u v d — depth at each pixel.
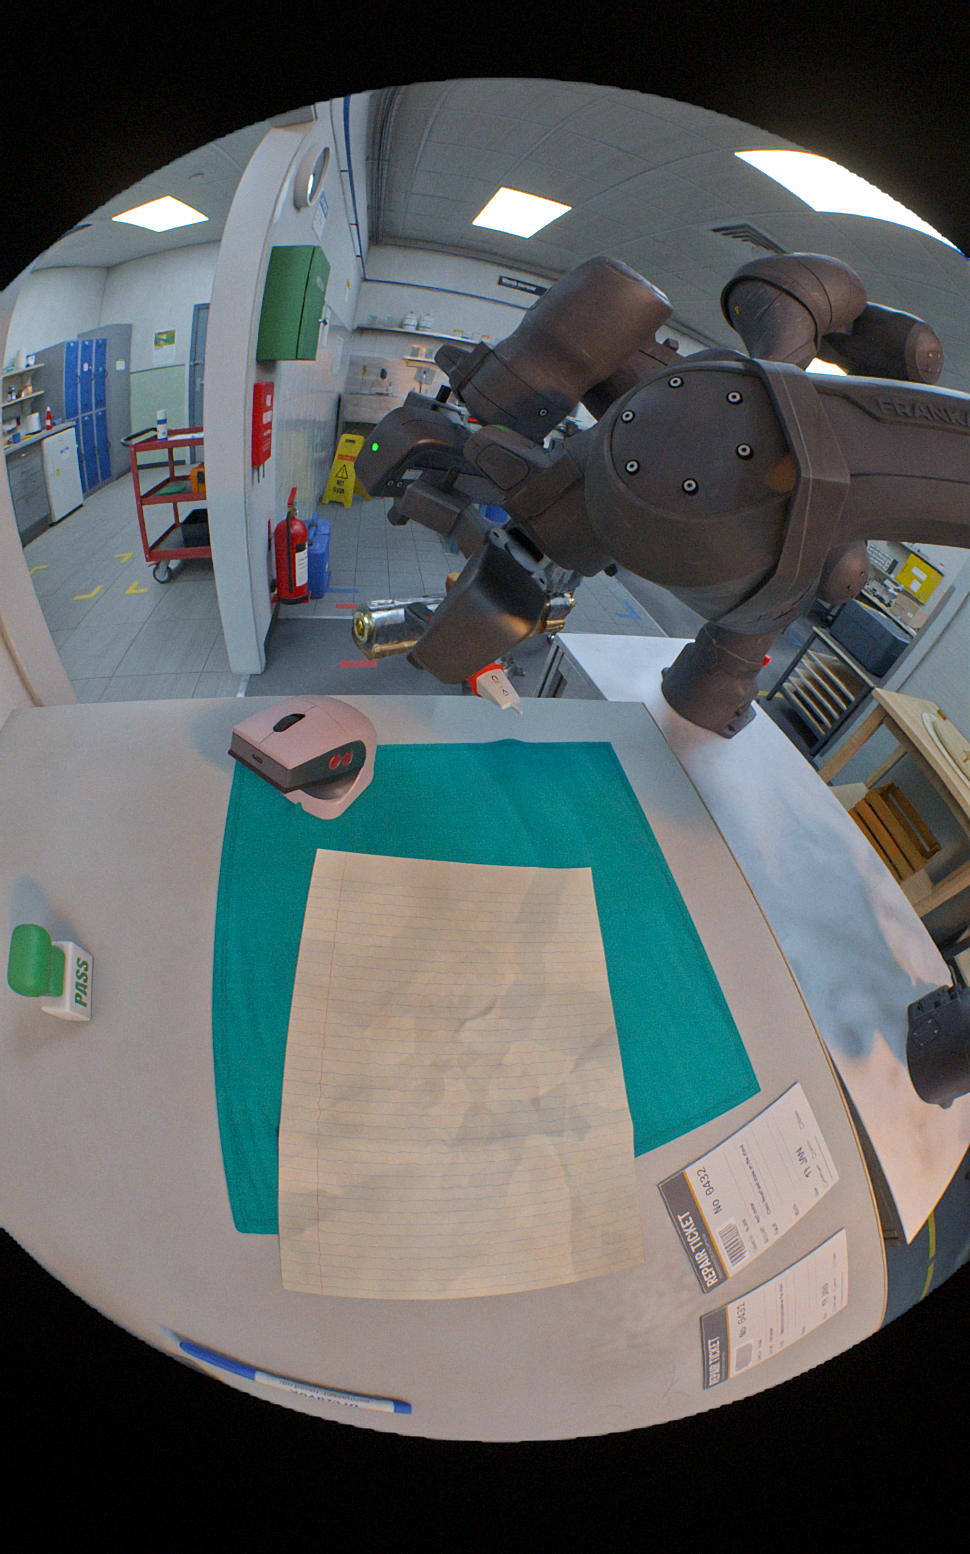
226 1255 0.105
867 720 1.296
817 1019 0.370
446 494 0.273
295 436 1.752
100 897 0.220
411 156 0.874
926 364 0.202
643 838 0.377
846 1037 0.356
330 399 2.829
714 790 0.590
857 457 0.090
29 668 0.304
